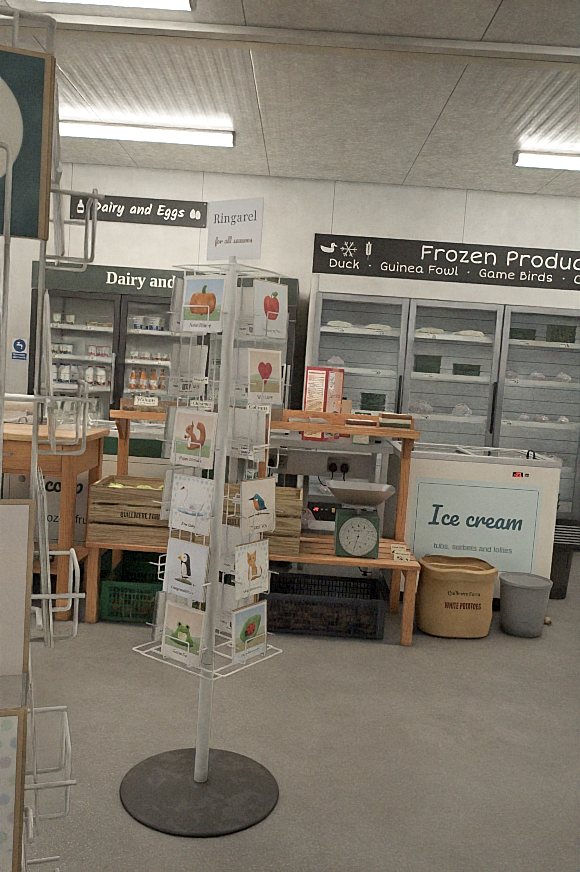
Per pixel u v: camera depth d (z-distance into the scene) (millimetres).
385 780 2476
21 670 570
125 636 3595
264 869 1996
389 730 2827
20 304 6861
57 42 4156
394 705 3045
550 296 5942
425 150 5660
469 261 5926
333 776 2478
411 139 5421
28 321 6873
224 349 2222
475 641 3861
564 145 5318
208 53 4163
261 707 2944
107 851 2025
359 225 6762
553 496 4301
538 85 4289
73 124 5517
